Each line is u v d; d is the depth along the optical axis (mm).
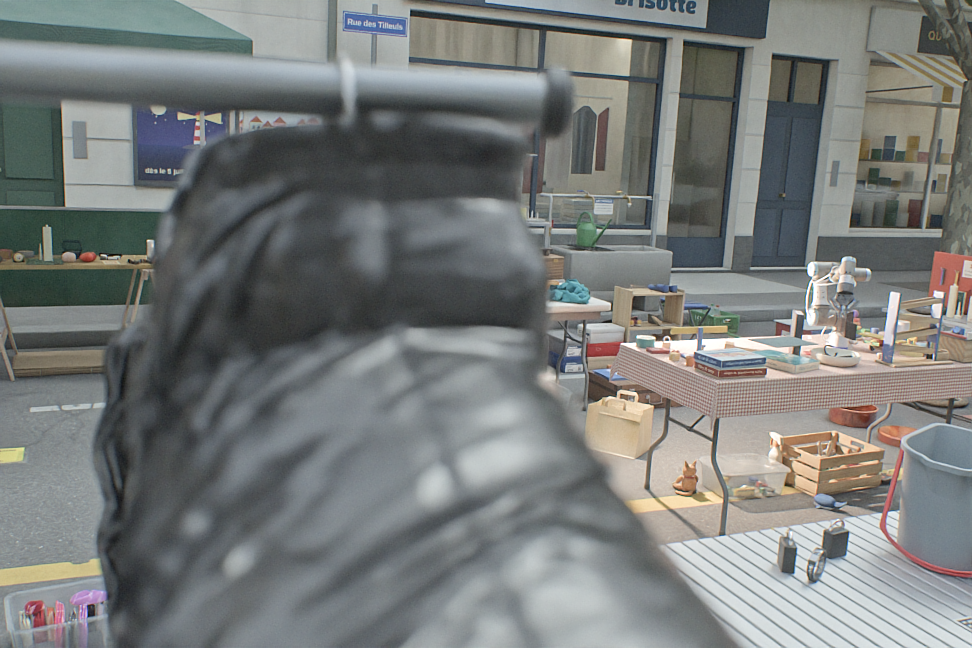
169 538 241
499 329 322
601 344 7109
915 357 4520
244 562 222
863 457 4790
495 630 200
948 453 2391
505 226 331
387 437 257
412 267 308
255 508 238
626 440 5166
